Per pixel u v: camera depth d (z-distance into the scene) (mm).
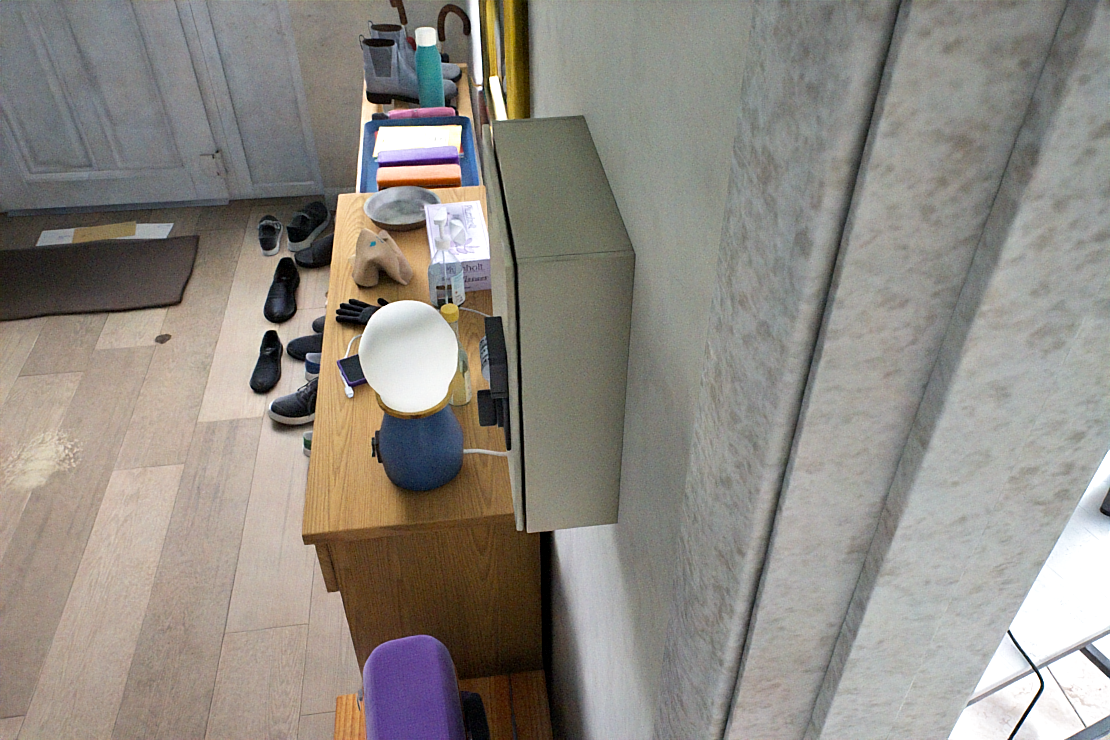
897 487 323
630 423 628
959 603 387
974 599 386
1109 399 314
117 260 3292
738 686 412
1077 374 304
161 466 2499
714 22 363
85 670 2018
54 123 3356
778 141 263
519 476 675
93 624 2109
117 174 3504
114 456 2529
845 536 346
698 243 414
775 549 346
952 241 261
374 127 2529
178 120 3396
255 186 3628
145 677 2003
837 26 230
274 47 3310
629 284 573
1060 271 258
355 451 1420
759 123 274
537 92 1051
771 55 260
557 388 622
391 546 1345
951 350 280
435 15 3175
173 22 3174
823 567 357
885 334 281
